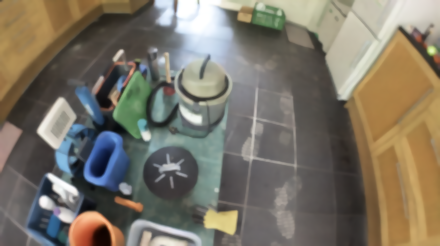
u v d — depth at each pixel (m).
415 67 0.719
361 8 1.176
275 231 0.901
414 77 0.729
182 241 0.784
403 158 0.753
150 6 2.229
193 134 1.184
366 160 1.153
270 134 1.262
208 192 0.990
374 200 0.954
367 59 1.169
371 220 0.914
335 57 1.631
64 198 0.716
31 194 0.751
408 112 0.741
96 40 1.670
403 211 0.644
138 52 1.594
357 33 1.258
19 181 0.764
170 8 2.220
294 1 2.203
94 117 0.894
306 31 2.345
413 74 0.738
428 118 0.608
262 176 1.083
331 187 1.081
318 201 1.020
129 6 1.946
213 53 1.696
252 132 1.252
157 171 0.985
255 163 1.126
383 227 0.741
